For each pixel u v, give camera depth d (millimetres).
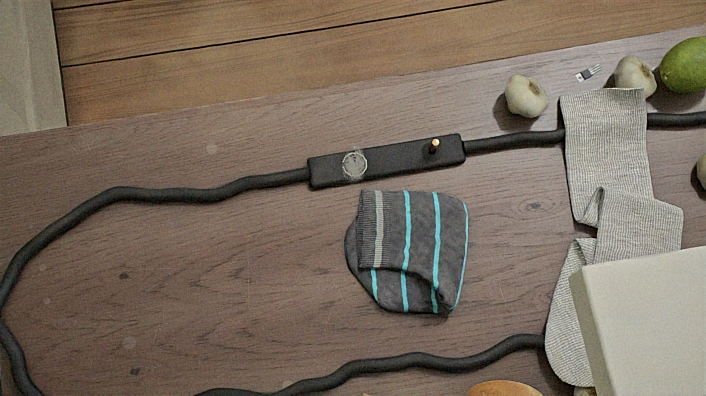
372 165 1030
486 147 1038
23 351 980
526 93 1024
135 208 1020
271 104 1054
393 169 1030
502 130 1055
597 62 1079
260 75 1958
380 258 1002
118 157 1033
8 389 970
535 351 997
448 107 1060
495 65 1074
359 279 1006
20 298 993
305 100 1056
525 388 942
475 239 1024
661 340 641
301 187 1032
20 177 1024
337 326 996
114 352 982
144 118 1045
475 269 1016
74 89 1936
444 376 987
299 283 1006
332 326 996
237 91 1947
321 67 1967
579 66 1077
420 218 1016
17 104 1589
